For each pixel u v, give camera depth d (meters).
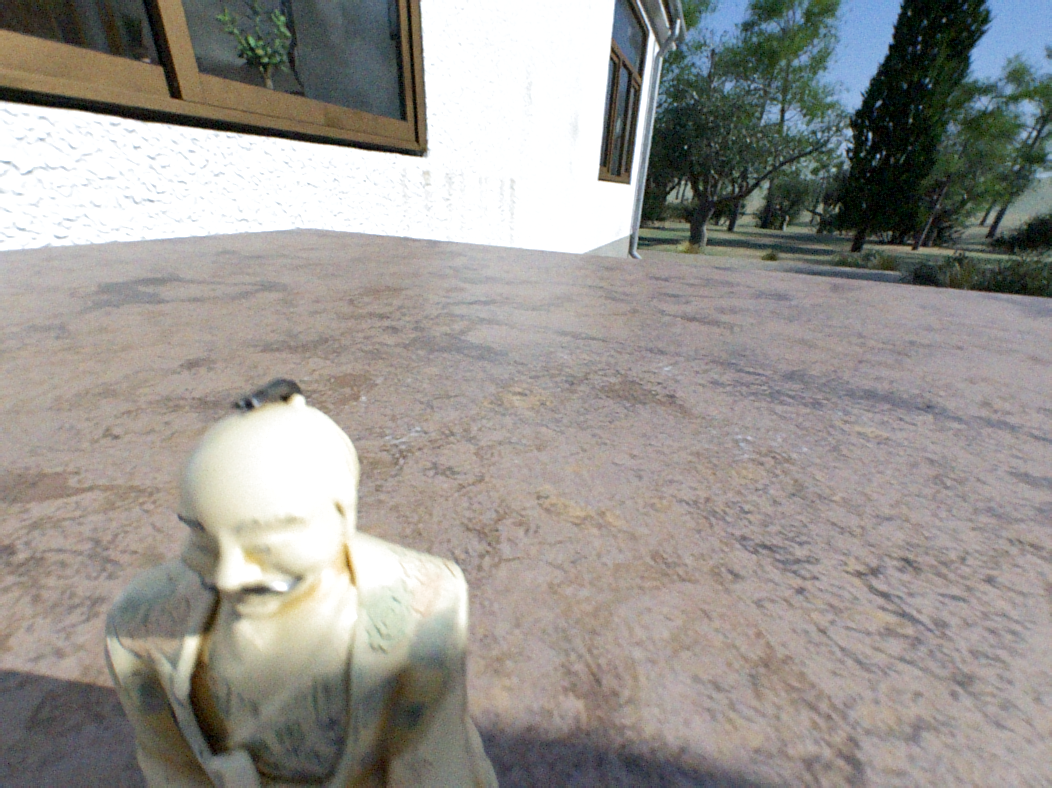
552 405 0.186
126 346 0.227
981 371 0.247
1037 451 0.167
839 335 0.302
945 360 0.262
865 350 0.273
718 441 0.164
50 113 0.666
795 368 0.239
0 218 0.640
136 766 0.067
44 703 0.075
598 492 0.133
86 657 0.082
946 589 0.105
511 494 0.131
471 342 0.256
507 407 0.182
